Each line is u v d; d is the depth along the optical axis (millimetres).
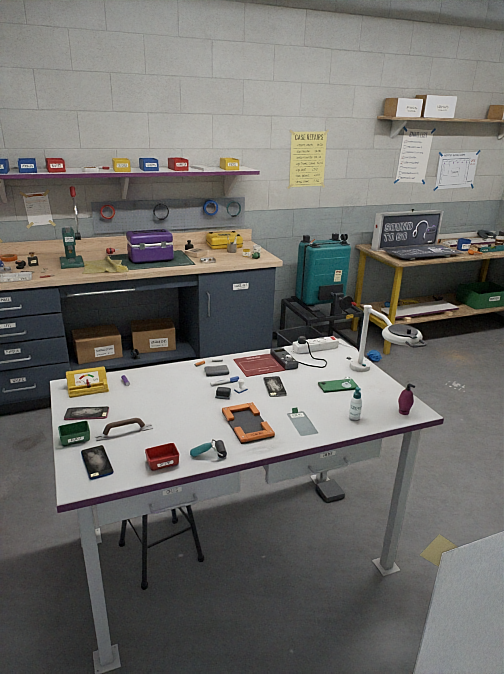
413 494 2687
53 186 3312
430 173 4346
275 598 2092
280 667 1834
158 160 3487
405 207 4393
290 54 3524
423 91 4010
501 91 4275
